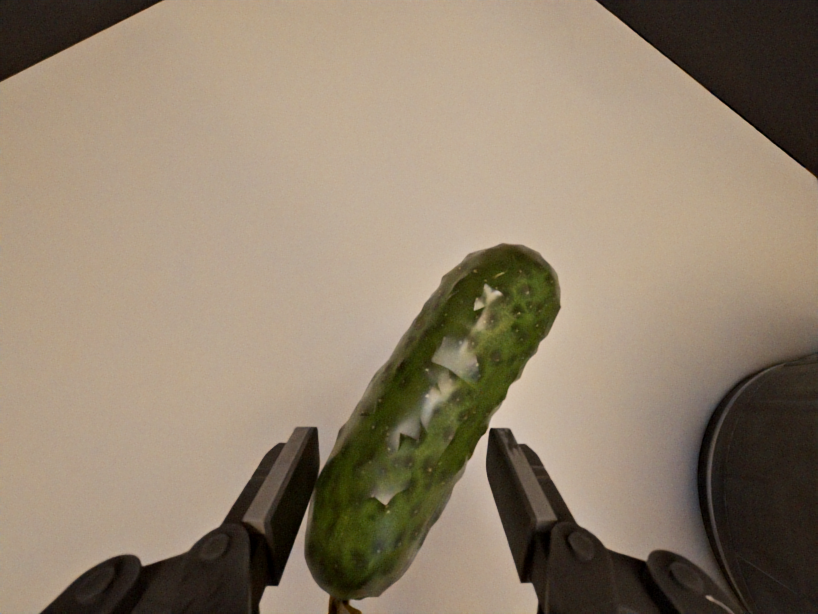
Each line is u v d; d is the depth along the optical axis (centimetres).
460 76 30.5
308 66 30.7
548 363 24.0
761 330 24.8
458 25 32.1
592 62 31.1
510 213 27.0
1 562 20.6
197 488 21.7
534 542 7.3
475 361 9.2
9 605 20.0
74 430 22.5
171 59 30.7
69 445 22.3
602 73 30.8
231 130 28.8
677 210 27.2
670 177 28.0
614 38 31.9
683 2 28.1
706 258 26.2
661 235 26.7
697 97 30.2
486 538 21.1
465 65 30.9
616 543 21.1
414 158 28.3
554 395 23.4
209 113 29.2
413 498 8.4
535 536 7.2
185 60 30.7
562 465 22.3
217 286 25.2
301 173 27.8
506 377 9.9
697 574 5.8
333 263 25.8
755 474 17.6
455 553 20.9
